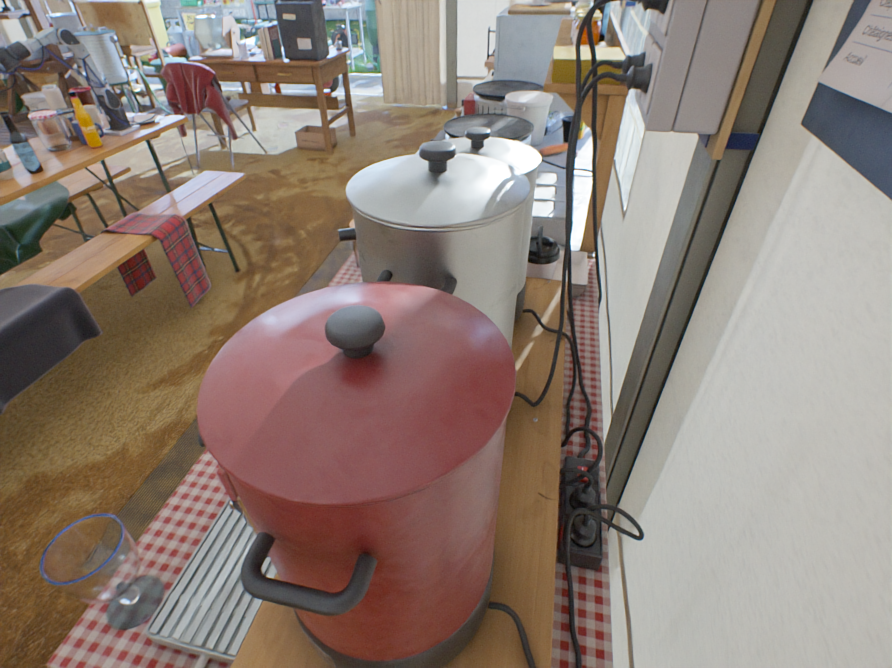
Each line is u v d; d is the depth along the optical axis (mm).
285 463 277
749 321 637
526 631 513
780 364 550
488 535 402
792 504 498
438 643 437
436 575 354
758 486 571
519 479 659
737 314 675
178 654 614
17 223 2264
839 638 401
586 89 681
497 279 527
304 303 400
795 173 564
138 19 5088
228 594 640
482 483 330
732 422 654
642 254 1378
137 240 2116
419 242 474
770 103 637
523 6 2570
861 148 419
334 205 3501
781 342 553
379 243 497
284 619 525
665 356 926
